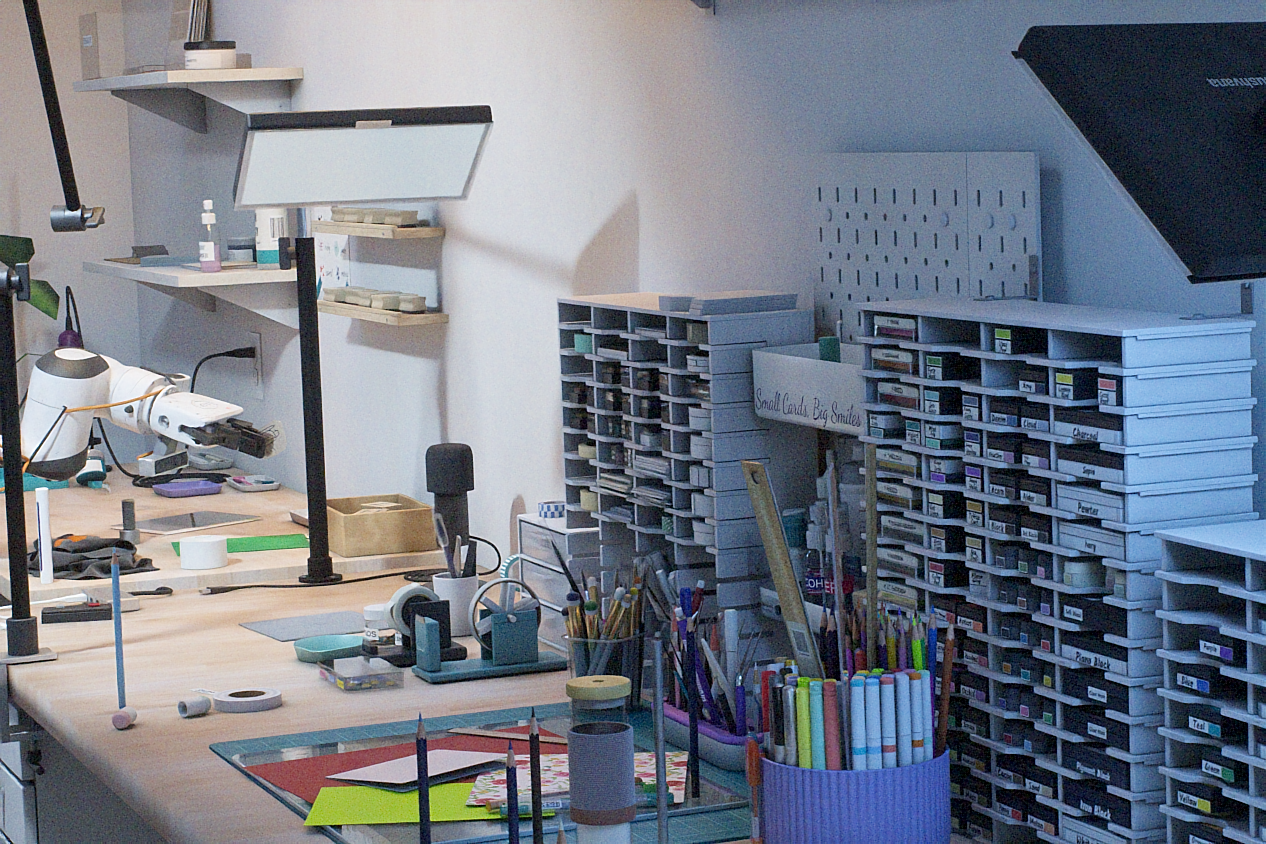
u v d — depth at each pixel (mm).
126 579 3942
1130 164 1699
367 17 4331
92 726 3022
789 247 3045
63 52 5780
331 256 4588
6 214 5763
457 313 4047
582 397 3219
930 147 2745
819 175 2912
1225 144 1744
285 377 4892
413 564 4079
